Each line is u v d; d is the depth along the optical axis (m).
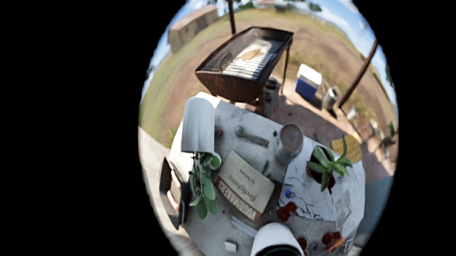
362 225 0.425
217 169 0.253
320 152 0.193
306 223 0.199
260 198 0.202
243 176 0.220
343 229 0.162
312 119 1.216
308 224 0.197
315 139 1.105
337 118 1.259
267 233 0.147
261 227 0.190
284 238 0.122
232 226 0.191
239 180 0.215
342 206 0.201
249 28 0.717
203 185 0.171
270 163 0.269
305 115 1.234
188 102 0.167
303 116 1.226
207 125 0.202
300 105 1.297
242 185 0.211
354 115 1.074
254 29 0.718
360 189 0.212
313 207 0.215
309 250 0.156
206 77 0.390
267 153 0.280
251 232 0.188
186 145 0.148
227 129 0.305
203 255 0.124
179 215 0.118
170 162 0.192
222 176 0.215
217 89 0.449
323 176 0.178
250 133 0.303
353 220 0.164
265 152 0.281
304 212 0.212
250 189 0.209
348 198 0.209
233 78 0.338
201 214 0.150
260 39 0.557
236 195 0.200
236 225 0.192
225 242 0.153
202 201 0.174
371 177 0.816
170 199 0.147
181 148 0.145
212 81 0.403
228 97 0.473
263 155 0.278
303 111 1.258
